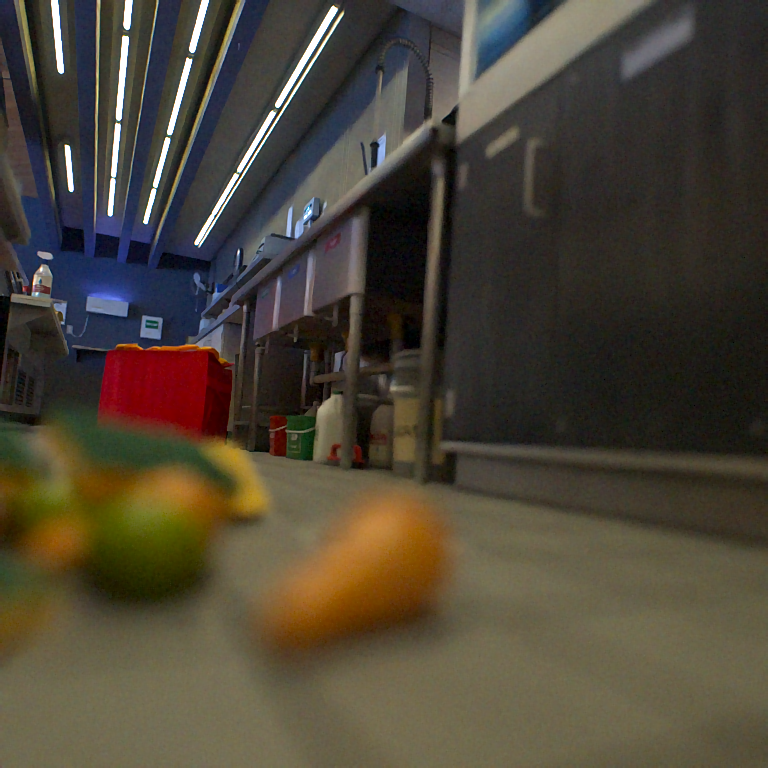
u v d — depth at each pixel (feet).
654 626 1.127
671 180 2.784
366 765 0.574
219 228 23.110
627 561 1.822
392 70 10.712
